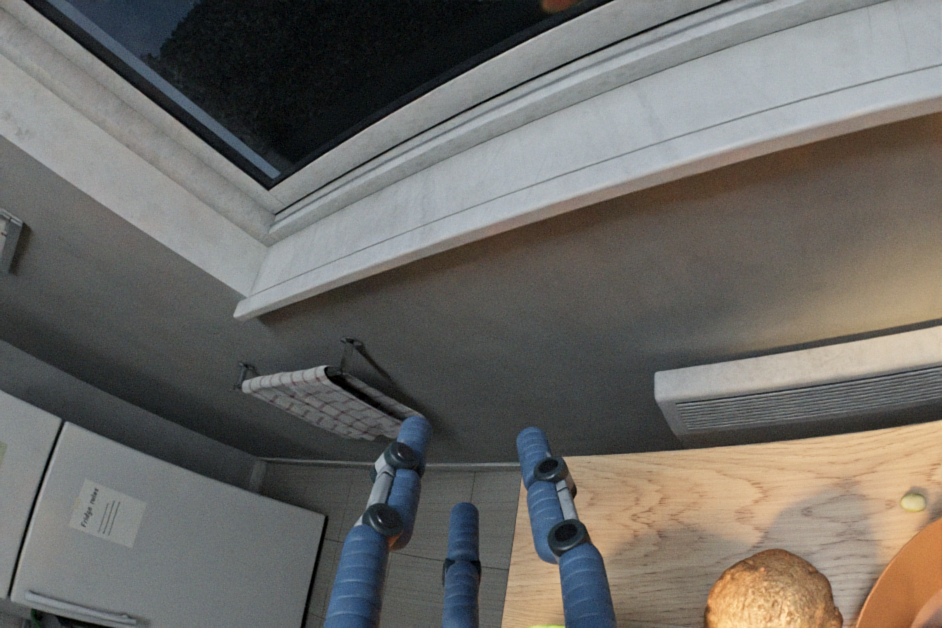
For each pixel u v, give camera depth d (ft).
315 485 6.723
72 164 1.855
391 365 3.041
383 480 0.616
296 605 5.441
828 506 1.319
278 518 5.535
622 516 1.755
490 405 3.383
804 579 1.053
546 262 1.872
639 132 1.340
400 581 5.088
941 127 0.944
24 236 2.359
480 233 1.621
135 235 2.169
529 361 2.665
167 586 4.286
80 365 4.854
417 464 0.670
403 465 0.650
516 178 1.587
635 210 1.537
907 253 1.379
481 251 1.882
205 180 2.313
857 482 1.290
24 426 3.525
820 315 1.813
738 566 1.203
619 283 1.904
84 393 5.610
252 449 7.025
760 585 1.079
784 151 1.194
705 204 1.445
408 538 0.557
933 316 1.627
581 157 1.442
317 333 2.811
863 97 0.921
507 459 4.675
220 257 2.455
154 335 3.395
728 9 1.234
